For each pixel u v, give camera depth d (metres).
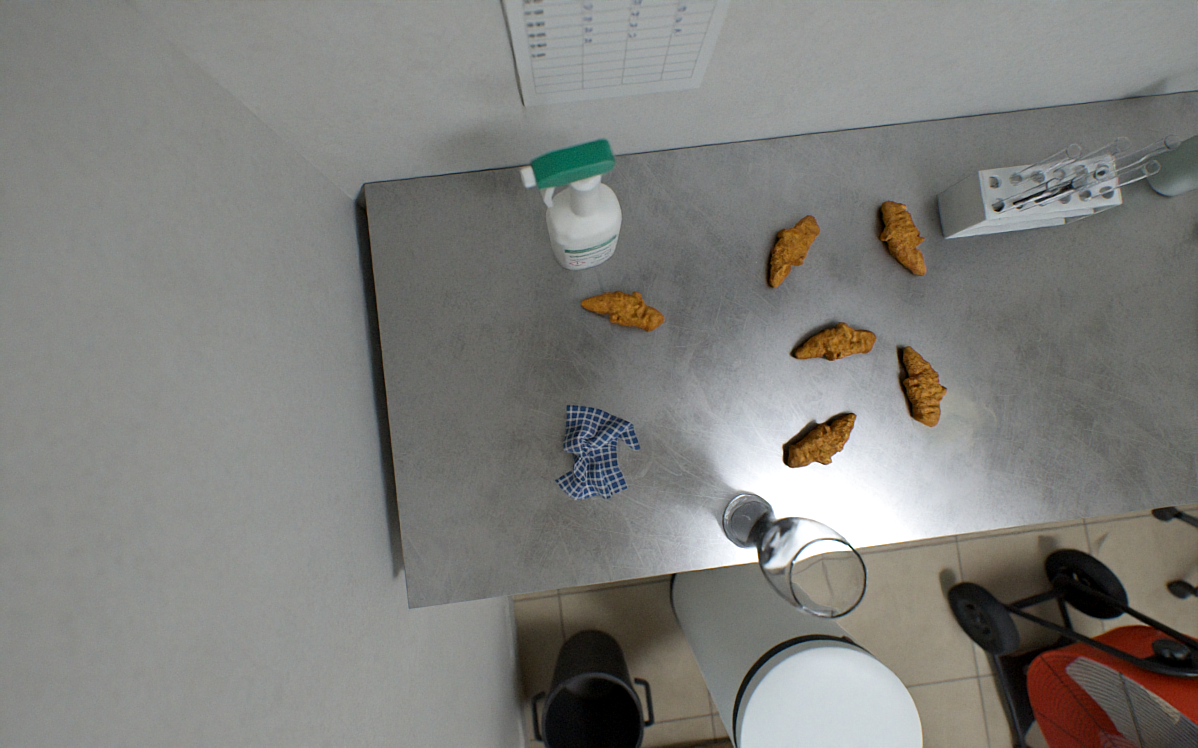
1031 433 0.692
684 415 0.684
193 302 0.403
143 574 0.330
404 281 0.686
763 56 0.530
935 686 1.566
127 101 0.364
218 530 0.400
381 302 0.683
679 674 1.552
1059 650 1.301
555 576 0.669
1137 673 1.129
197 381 0.397
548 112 0.582
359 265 0.736
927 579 1.583
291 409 0.520
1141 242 0.710
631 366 0.686
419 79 0.499
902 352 0.695
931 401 0.671
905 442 0.688
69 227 0.309
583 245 0.583
